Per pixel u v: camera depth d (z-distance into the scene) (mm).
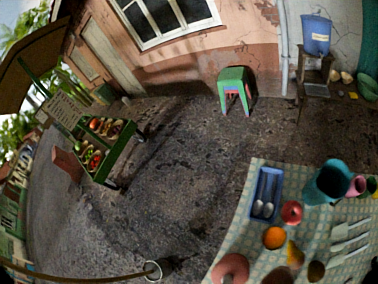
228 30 1150
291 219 328
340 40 534
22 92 826
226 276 230
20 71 536
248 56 1299
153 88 2588
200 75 1853
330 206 279
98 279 361
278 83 1373
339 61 691
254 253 328
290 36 872
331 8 374
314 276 124
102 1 1156
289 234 312
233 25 1079
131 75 2620
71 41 2127
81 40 2020
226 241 399
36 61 716
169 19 1342
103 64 2610
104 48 2169
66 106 790
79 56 2711
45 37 519
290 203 362
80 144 1597
